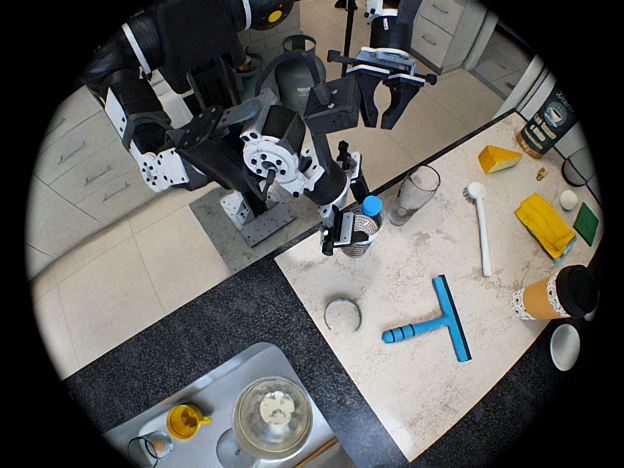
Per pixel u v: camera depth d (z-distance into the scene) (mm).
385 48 299
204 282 1388
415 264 501
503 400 407
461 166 595
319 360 438
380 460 377
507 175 589
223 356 437
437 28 1761
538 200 543
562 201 541
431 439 385
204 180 327
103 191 1234
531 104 737
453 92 2008
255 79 1480
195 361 433
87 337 1254
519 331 451
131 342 441
